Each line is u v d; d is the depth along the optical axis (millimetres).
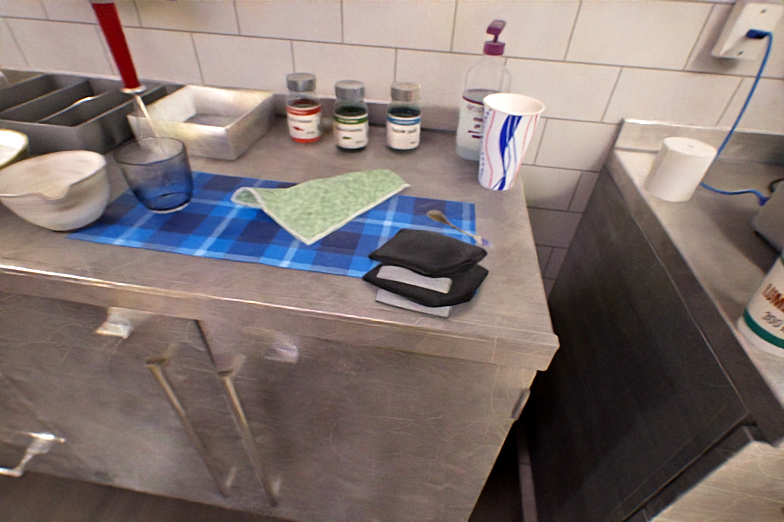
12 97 780
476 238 531
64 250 494
